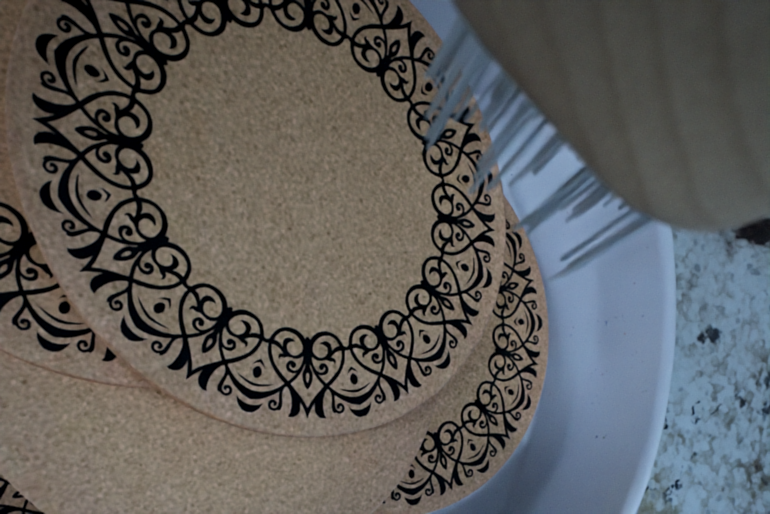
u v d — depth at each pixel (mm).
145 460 99
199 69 93
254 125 97
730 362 235
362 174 107
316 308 104
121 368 93
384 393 111
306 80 101
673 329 137
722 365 233
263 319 99
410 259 113
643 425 140
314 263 103
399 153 111
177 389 93
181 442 102
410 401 114
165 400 100
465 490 139
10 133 81
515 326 144
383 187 109
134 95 88
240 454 107
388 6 108
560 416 175
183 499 102
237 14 95
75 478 94
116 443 97
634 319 147
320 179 103
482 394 140
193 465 103
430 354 116
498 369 142
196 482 103
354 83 106
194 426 103
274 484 110
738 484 239
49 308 88
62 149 84
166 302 92
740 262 234
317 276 104
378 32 108
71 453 93
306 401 104
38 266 87
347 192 106
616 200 146
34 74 82
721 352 233
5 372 89
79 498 94
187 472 102
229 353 97
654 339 141
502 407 143
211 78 94
